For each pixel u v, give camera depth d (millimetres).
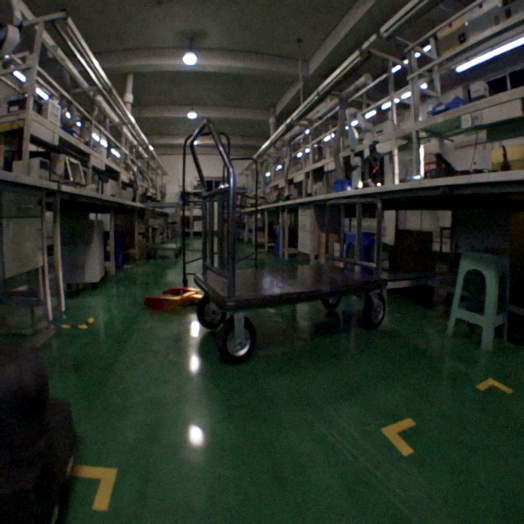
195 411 947
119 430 793
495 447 606
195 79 6135
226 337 1251
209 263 1530
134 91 6375
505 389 867
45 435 451
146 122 8815
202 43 4670
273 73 5322
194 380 1153
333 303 2103
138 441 761
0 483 313
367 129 2300
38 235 1395
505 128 1460
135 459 687
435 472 599
